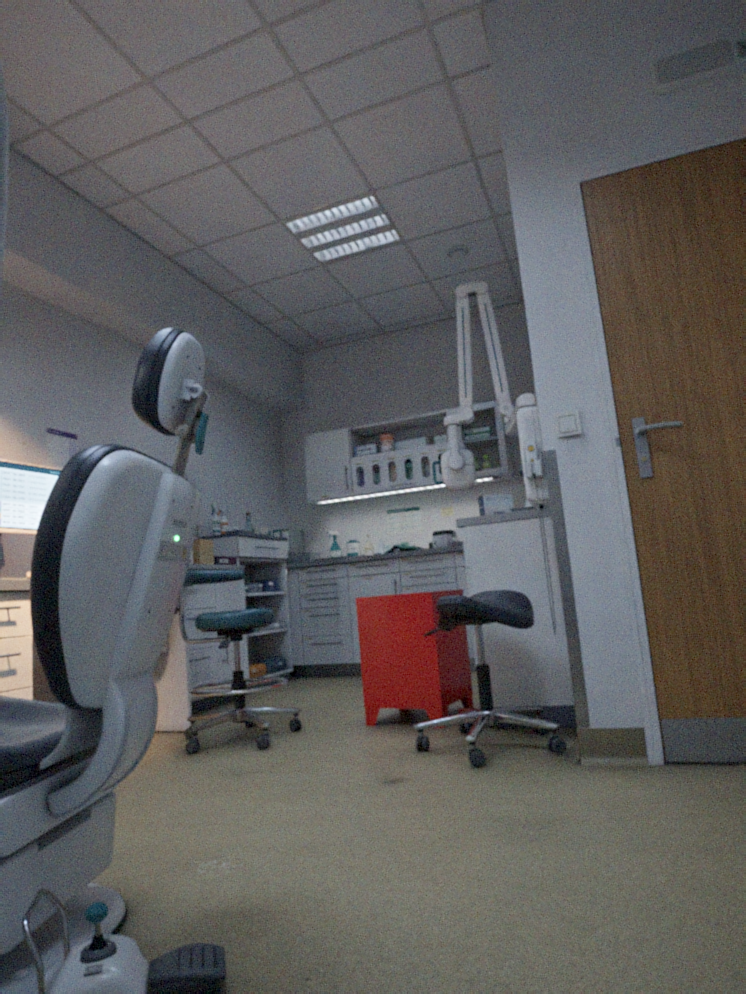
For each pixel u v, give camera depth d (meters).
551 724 2.157
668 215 2.093
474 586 2.713
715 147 2.061
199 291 4.409
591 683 2.026
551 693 2.548
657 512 2.003
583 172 2.215
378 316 5.239
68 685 0.992
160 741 2.887
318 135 3.113
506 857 1.359
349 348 5.711
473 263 4.493
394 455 5.080
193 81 2.716
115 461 0.994
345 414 5.648
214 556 3.981
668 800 1.609
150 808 1.899
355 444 5.349
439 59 2.703
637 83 2.191
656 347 2.061
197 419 1.190
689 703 1.907
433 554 4.616
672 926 1.025
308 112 2.956
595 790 1.741
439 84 2.843
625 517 2.036
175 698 3.092
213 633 3.770
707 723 1.882
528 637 2.607
